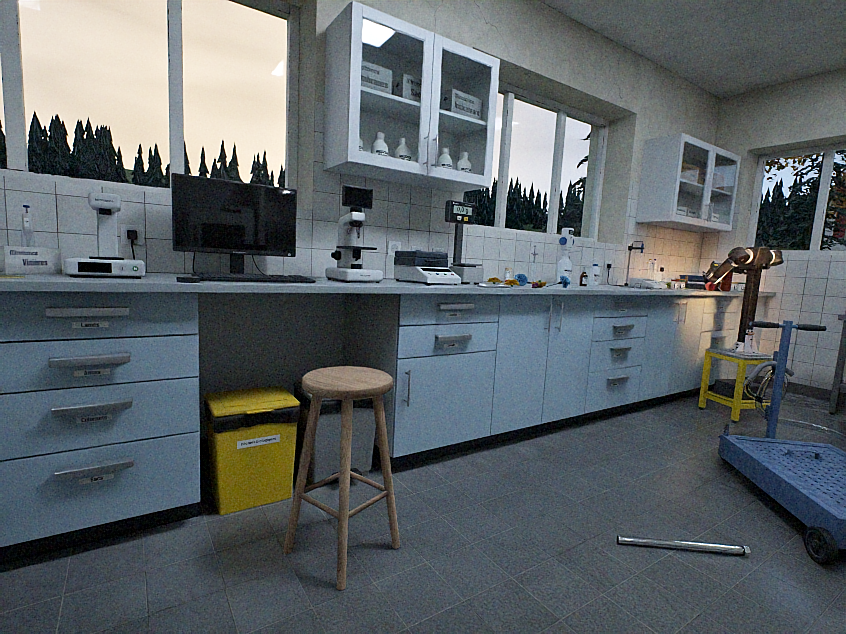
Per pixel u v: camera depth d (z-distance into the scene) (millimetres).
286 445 1807
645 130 3855
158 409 1500
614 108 3673
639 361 3110
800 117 3956
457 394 2225
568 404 2731
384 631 1219
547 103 3528
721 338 3694
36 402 1320
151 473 1513
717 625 1301
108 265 1485
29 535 1352
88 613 1227
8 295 1254
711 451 2600
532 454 2427
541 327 2503
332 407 1908
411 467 2199
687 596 1412
